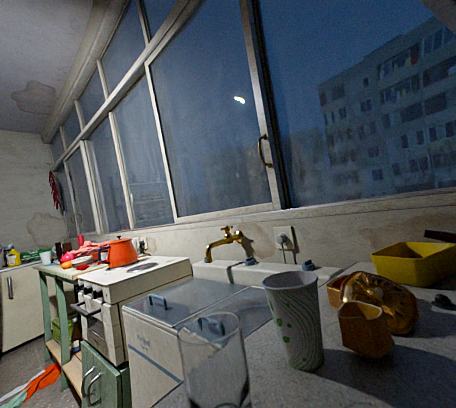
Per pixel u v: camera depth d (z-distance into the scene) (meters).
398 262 0.567
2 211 3.545
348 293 0.453
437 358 0.361
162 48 1.432
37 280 3.184
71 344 2.200
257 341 0.440
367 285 0.458
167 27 1.352
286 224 0.961
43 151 3.867
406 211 0.688
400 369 0.343
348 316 0.401
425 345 0.383
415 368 0.345
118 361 1.139
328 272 0.760
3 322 3.033
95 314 1.296
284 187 1.012
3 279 3.038
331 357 0.371
